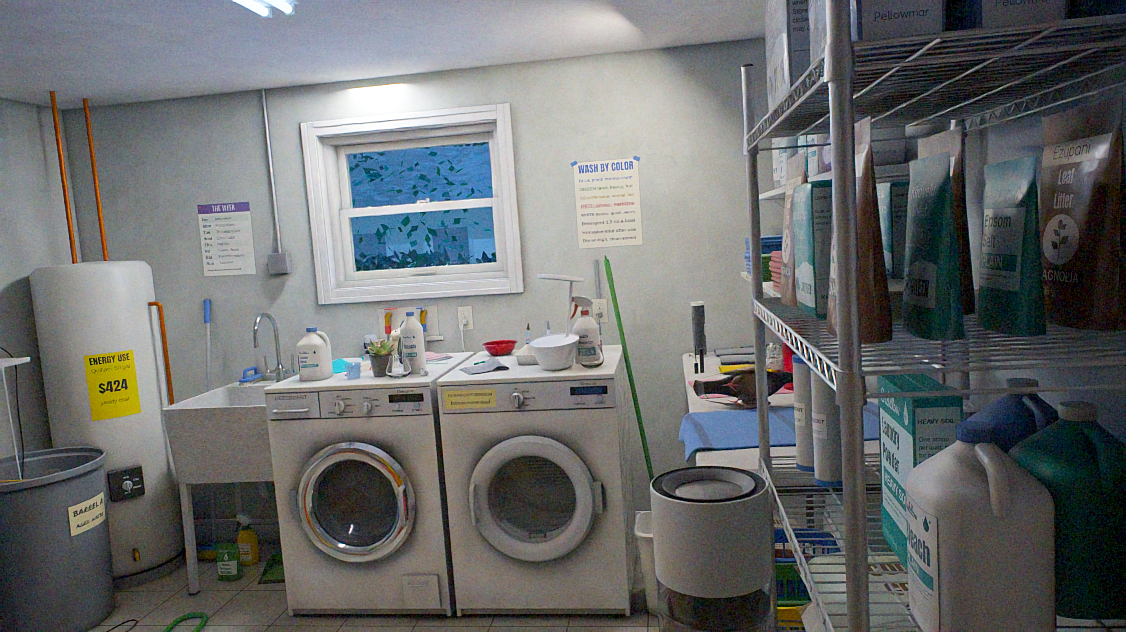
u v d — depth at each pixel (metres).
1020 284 0.993
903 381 1.193
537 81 3.548
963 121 1.615
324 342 3.132
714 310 3.552
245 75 3.414
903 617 1.359
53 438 3.527
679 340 3.589
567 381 2.848
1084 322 1.012
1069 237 1.042
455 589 3.003
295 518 3.029
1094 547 0.970
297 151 3.739
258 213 3.801
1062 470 0.979
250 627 3.082
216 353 3.913
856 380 0.849
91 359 3.442
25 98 3.561
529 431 2.893
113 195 3.894
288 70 3.378
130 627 3.154
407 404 2.940
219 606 3.288
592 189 3.565
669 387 3.619
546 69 3.536
